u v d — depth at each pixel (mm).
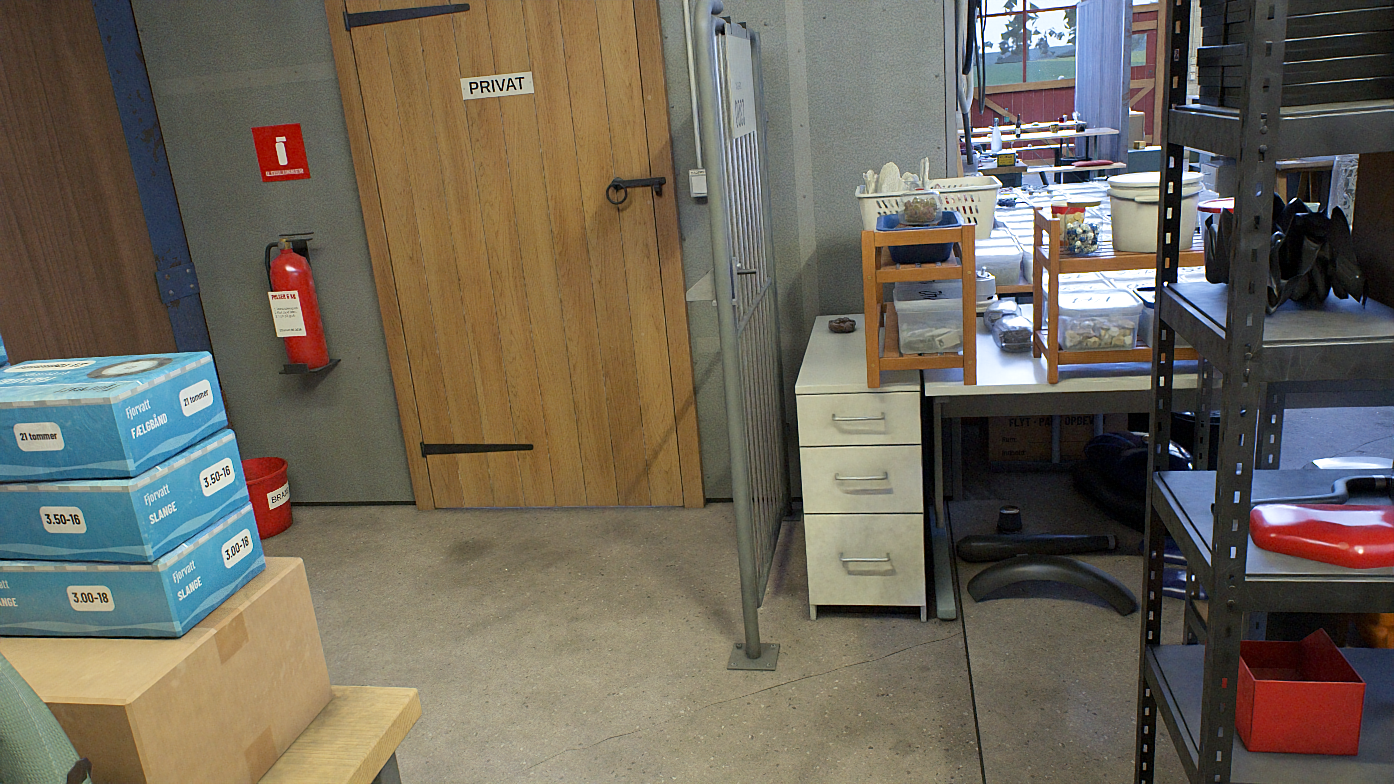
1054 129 10349
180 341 3807
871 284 2510
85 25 3412
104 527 1005
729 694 2575
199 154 3746
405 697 1255
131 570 1020
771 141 3347
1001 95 14410
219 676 1057
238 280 3874
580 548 3500
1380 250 1387
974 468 3875
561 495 3840
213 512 1091
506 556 3492
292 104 3619
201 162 3754
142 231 3640
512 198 3523
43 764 528
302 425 4016
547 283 3593
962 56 3859
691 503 3744
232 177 3749
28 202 3165
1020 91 14348
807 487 2750
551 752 2411
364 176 3597
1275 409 1954
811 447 2715
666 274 3498
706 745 2383
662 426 3676
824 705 2493
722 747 2370
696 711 2517
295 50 3557
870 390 2635
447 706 2638
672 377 3608
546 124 3422
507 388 3748
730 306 2440
